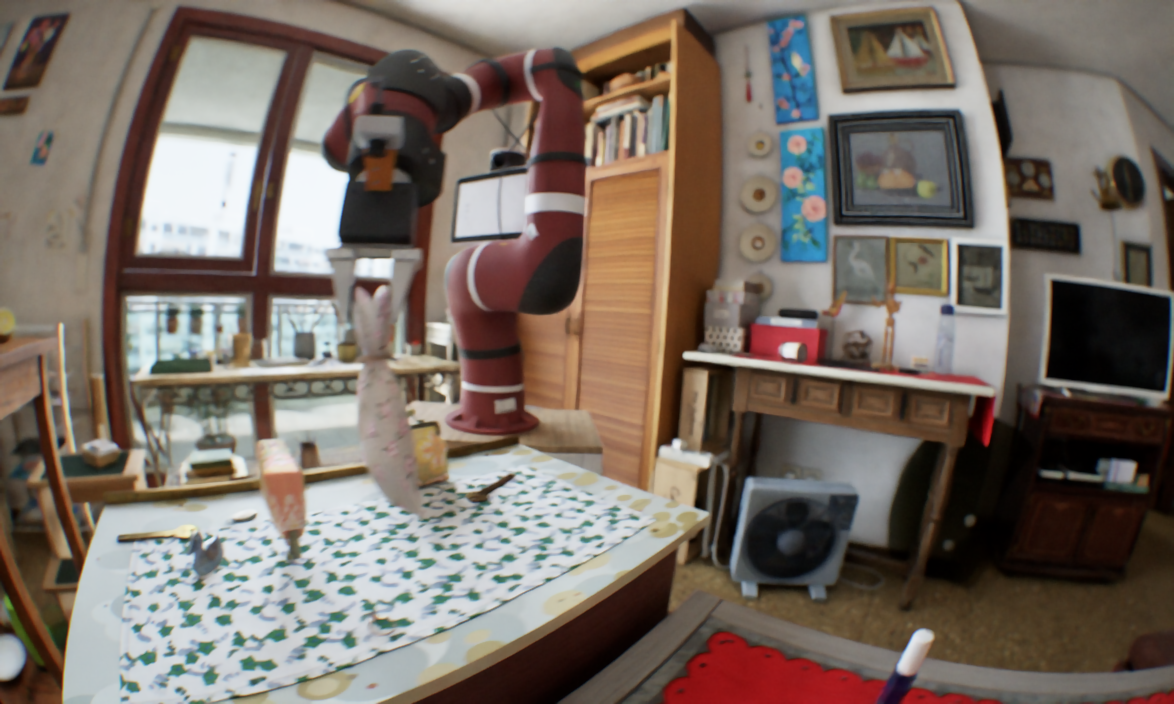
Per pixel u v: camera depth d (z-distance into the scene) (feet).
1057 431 3.040
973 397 3.747
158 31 2.298
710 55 5.618
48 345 0.827
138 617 0.399
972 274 3.707
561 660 0.998
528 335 6.599
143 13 1.939
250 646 0.525
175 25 2.468
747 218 5.672
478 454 2.024
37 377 0.739
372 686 0.557
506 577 1.032
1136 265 2.733
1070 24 2.106
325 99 7.650
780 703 0.818
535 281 2.245
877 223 4.391
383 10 4.923
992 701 0.545
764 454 5.557
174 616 0.478
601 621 1.128
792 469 5.255
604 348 5.557
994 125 3.279
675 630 1.192
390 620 0.758
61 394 1.722
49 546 1.332
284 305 10.363
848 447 4.792
